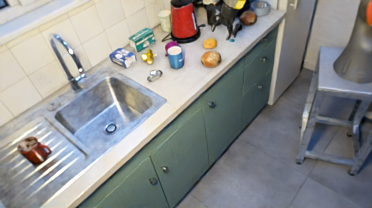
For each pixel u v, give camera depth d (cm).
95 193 113.7
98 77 148.9
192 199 191.4
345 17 219.2
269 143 215.7
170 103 129.1
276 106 241.2
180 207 188.4
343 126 205.8
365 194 179.9
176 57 140.6
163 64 150.6
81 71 117.6
